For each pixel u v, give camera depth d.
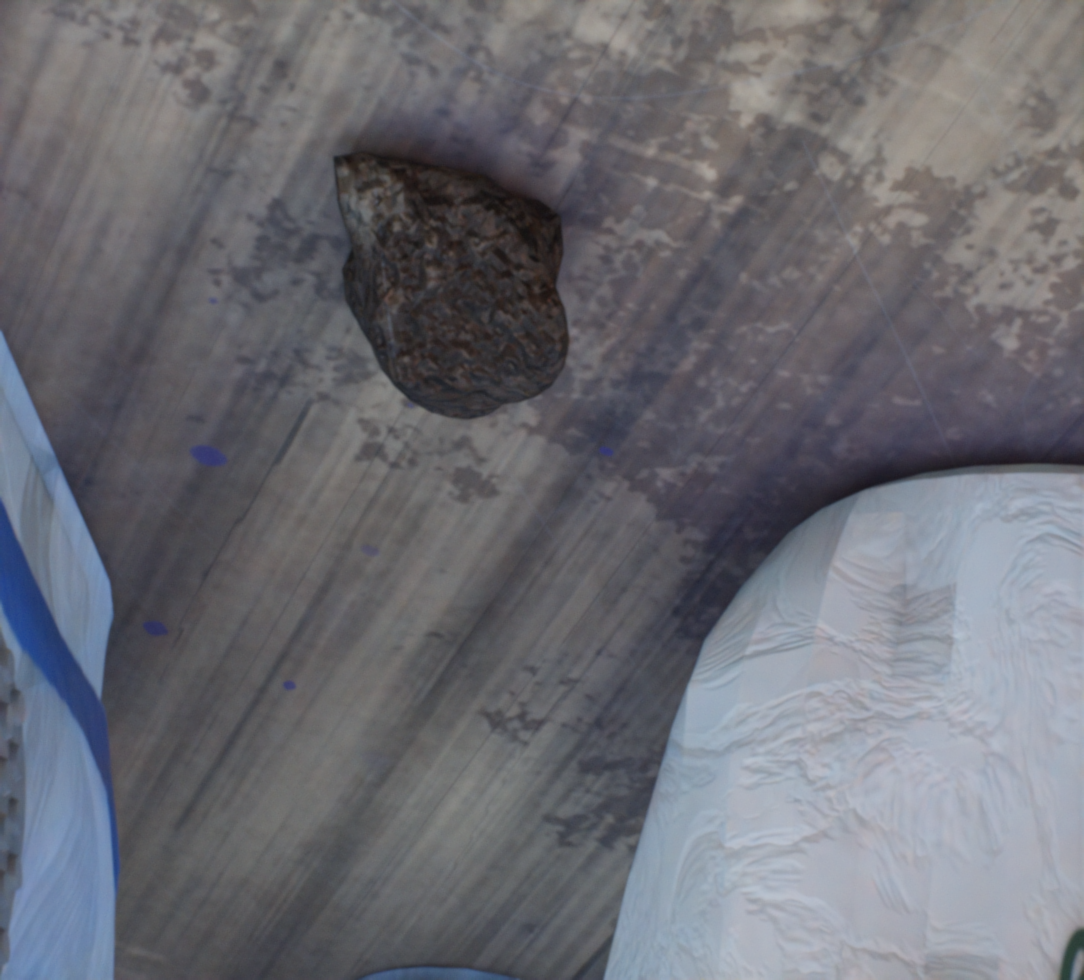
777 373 0.427
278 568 0.474
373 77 0.390
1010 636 0.417
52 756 0.523
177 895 0.556
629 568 0.465
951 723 0.409
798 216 0.402
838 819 0.400
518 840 0.529
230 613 0.485
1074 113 0.382
